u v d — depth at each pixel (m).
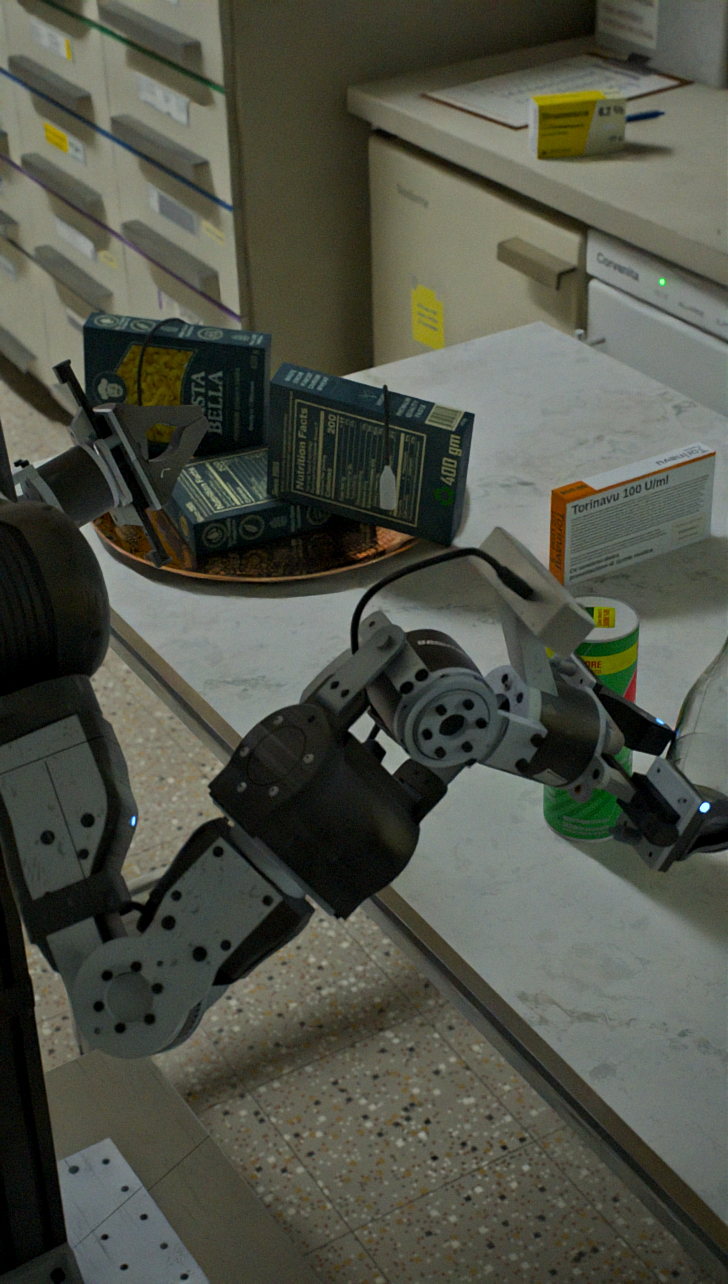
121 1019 0.948
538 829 1.450
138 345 1.944
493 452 2.008
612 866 1.409
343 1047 2.396
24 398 4.133
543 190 2.482
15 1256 1.424
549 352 2.228
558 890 1.388
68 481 1.441
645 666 1.641
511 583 0.963
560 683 1.036
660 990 1.295
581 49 2.967
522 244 2.571
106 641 1.018
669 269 2.328
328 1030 2.422
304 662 1.666
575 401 2.109
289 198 2.932
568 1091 1.271
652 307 2.390
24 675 0.998
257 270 2.958
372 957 2.537
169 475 1.490
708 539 1.829
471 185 2.665
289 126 2.879
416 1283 2.088
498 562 0.961
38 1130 1.383
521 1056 1.320
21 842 0.970
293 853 0.964
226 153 2.868
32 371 3.977
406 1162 2.233
